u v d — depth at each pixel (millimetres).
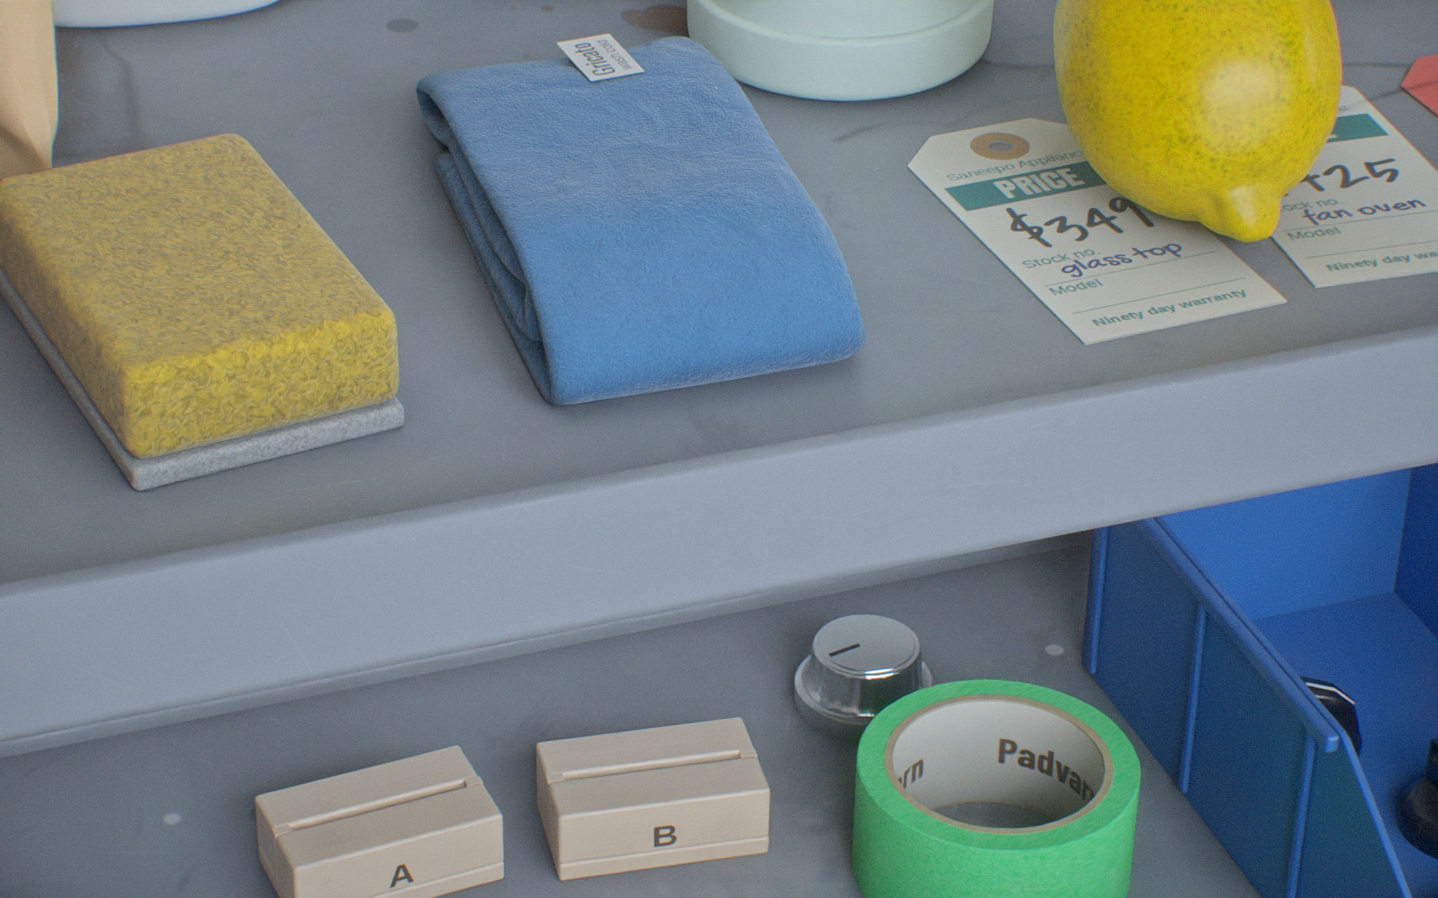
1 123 934
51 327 863
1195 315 907
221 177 893
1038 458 834
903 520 830
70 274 850
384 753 1313
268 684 791
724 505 809
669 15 1056
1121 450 842
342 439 848
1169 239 942
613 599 812
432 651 802
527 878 1251
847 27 994
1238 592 1375
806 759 1313
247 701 1337
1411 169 978
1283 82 907
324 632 788
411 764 1259
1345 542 1381
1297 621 1386
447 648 803
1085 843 1202
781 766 1310
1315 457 865
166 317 832
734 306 864
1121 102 914
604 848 1246
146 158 901
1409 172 977
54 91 935
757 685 1353
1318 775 1188
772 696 1347
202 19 1051
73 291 844
